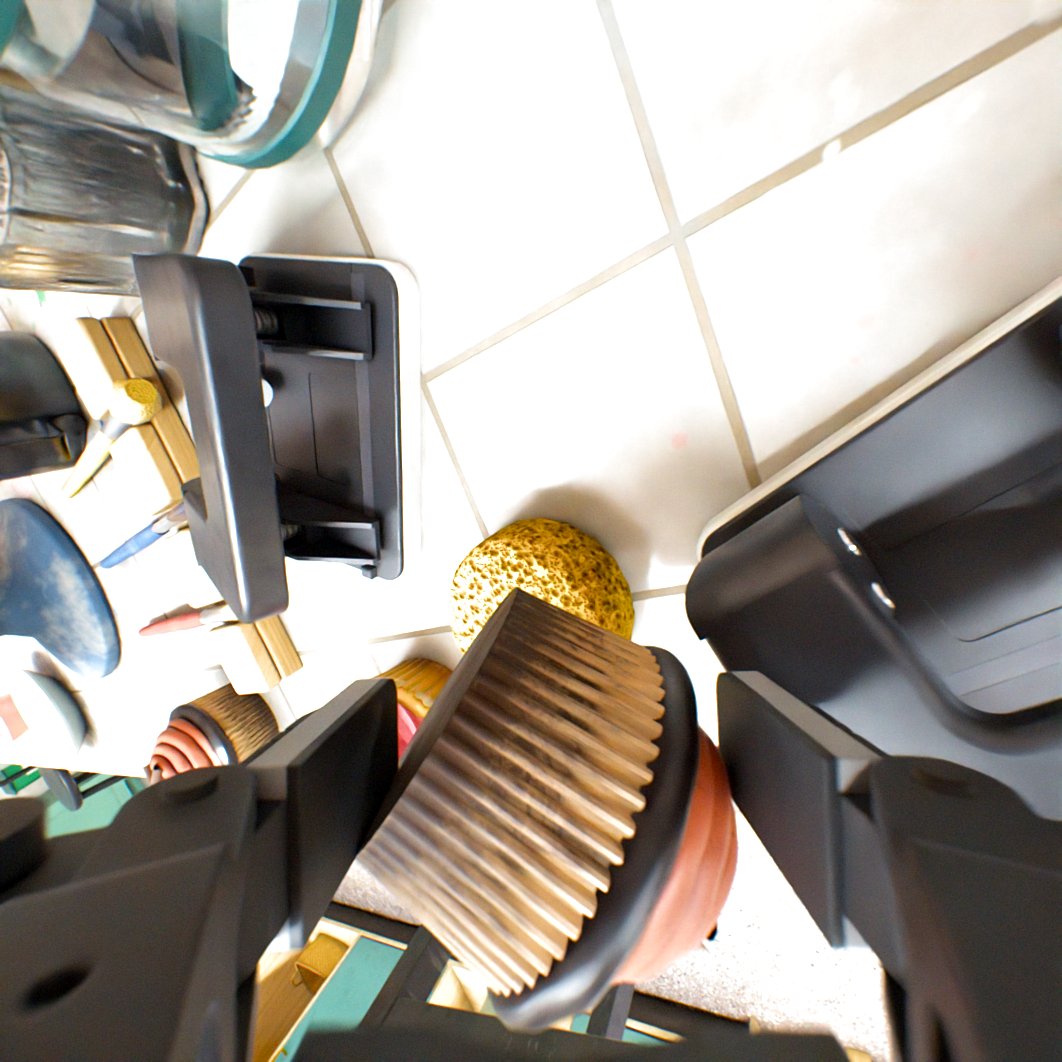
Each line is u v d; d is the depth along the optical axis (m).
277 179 0.182
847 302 0.117
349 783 0.072
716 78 0.115
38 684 0.481
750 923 1.350
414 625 0.227
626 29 0.120
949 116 0.100
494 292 0.157
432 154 0.152
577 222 0.139
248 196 0.191
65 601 0.375
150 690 0.404
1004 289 0.104
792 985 1.352
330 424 0.194
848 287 0.116
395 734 0.094
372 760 0.082
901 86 0.102
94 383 0.241
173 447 0.252
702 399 0.139
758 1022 1.457
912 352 0.115
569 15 0.124
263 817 0.055
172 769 0.277
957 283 0.107
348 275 0.167
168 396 0.256
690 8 0.113
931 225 0.106
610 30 0.121
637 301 0.138
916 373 0.116
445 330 0.170
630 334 0.142
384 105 0.154
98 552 0.364
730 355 0.132
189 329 0.125
